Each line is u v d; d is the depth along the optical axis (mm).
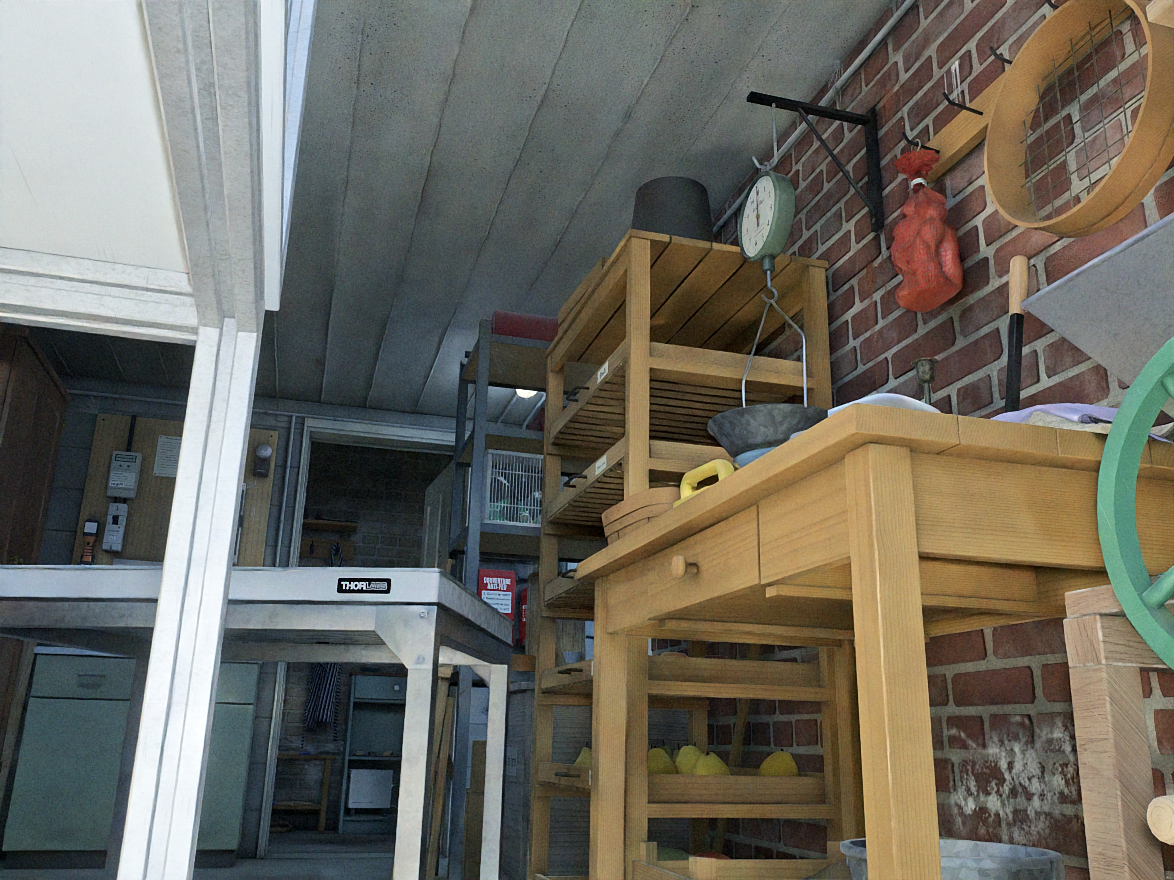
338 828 5684
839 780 2041
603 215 3223
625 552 1681
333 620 1636
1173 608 858
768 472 1186
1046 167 1636
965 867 1021
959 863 1023
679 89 2594
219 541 677
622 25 2372
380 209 3219
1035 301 1002
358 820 5721
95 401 4804
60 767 4008
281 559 4840
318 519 6217
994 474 1087
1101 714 881
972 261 1885
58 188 615
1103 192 1433
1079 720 905
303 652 2334
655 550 1642
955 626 1699
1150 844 851
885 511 1018
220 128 480
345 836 5544
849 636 1722
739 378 2238
